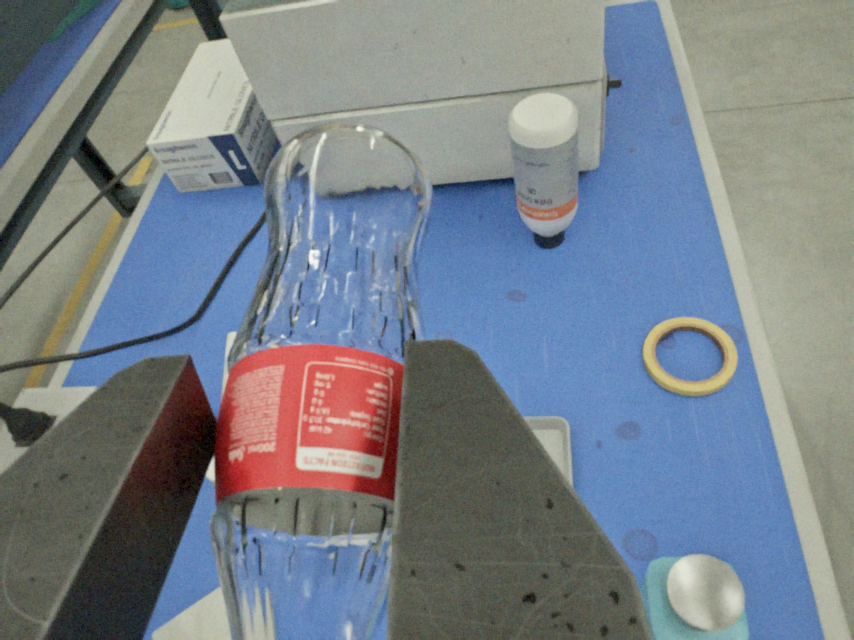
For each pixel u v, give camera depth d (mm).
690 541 467
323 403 129
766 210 1715
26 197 982
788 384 1410
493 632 78
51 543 95
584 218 679
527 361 587
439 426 109
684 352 561
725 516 473
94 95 1143
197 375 136
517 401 564
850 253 1582
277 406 129
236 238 770
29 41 955
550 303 621
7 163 940
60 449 112
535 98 552
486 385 118
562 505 94
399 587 84
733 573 352
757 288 1574
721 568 356
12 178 914
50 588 88
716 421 518
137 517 108
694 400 533
